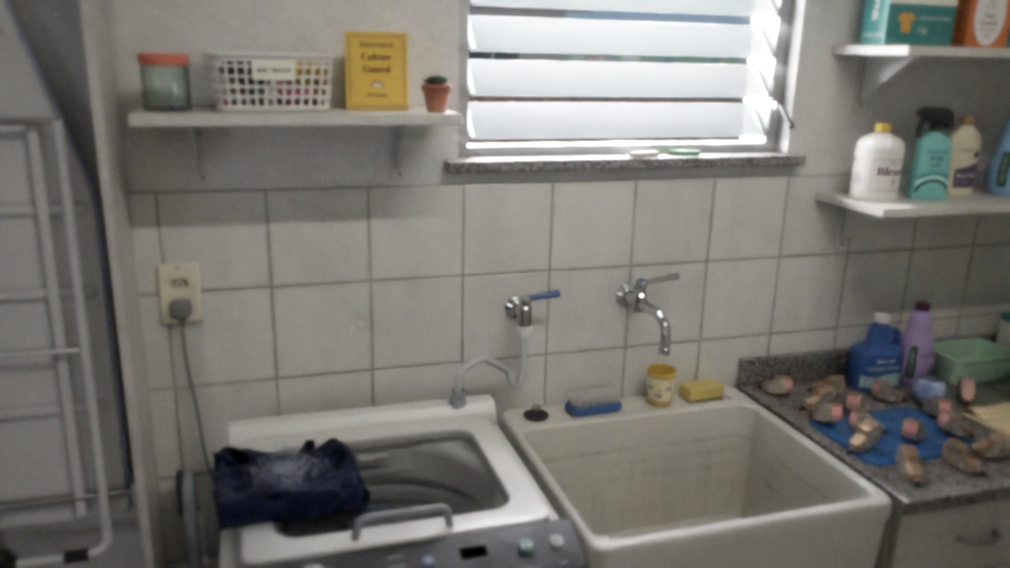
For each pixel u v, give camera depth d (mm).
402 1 1582
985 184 2123
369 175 1655
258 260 1631
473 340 1817
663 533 1412
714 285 1964
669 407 1914
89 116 1464
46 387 1487
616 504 1927
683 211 1883
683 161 1817
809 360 2085
